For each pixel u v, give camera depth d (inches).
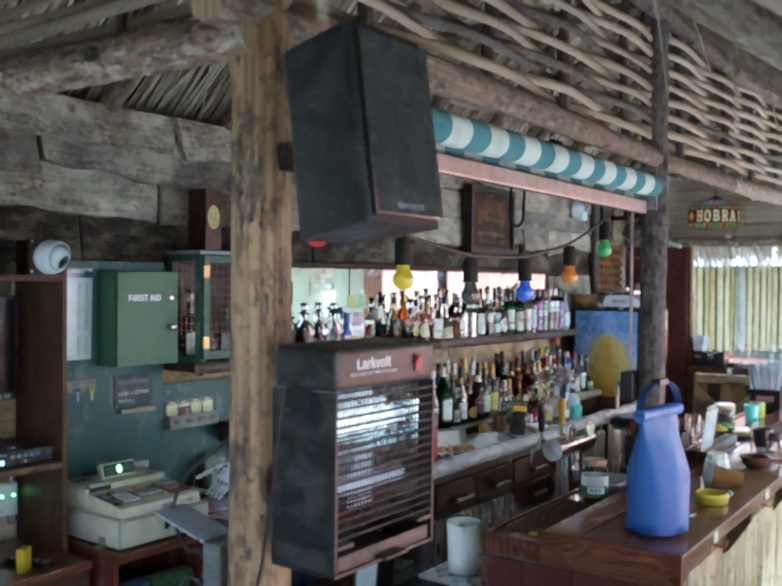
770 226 299.51
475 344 221.05
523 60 84.29
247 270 54.47
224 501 147.36
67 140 138.42
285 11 55.33
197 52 55.60
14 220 131.91
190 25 55.40
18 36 68.32
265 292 54.51
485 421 217.03
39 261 119.17
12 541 129.09
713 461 124.95
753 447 148.53
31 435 128.24
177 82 158.66
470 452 177.54
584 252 301.62
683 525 95.56
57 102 137.46
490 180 80.48
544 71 89.77
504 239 248.07
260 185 54.43
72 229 140.28
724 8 62.70
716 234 309.73
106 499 125.19
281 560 52.78
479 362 227.62
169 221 154.40
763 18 60.68
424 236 219.90
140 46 57.83
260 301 54.48
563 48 90.54
